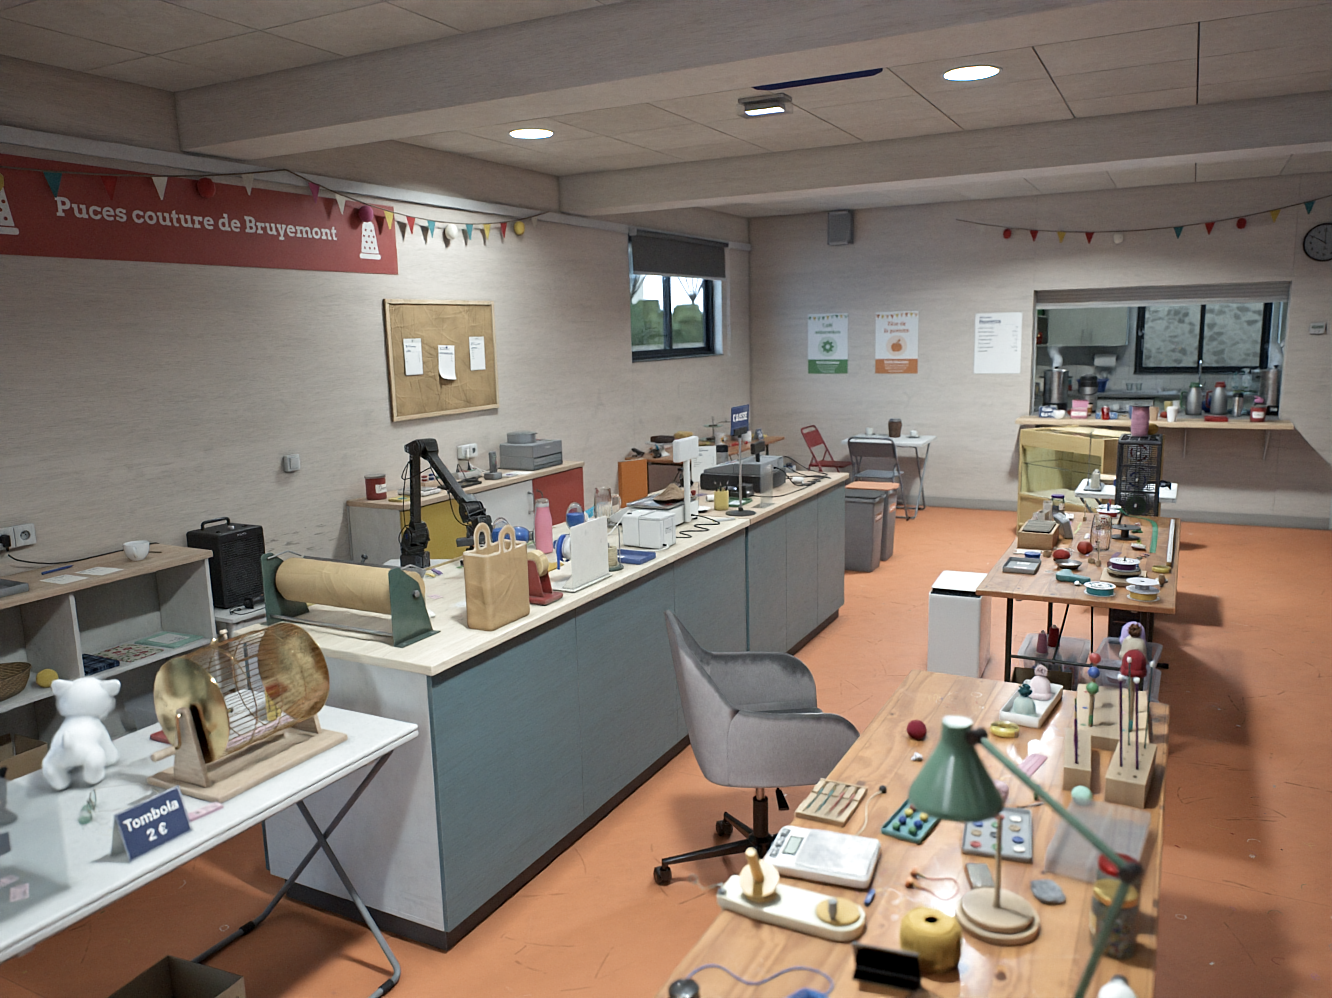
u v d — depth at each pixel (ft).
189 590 14.269
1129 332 39.004
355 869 9.871
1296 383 26.760
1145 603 11.832
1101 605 12.000
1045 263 29.166
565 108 12.481
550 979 9.097
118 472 14.041
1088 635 18.543
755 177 21.016
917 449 31.827
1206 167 24.472
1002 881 6.055
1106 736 7.844
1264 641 17.952
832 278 32.197
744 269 33.131
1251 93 16.357
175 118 14.504
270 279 16.160
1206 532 27.043
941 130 18.856
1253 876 10.472
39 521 13.107
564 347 23.868
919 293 30.992
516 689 10.150
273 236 16.148
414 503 13.056
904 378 31.646
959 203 30.003
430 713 9.043
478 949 9.567
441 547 18.295
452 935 9.610
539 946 9.589
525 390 22.562
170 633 14.443
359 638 9.725
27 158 12.697
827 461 32.031
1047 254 29.101
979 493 31.147
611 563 12.213
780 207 30.538
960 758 4.724
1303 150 17.179
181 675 7.649
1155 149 17.527
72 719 7.922
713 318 31.887
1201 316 38.073
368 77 12.763
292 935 9.866
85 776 7.805
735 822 11.132
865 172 19.934
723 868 10.887
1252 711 14.811
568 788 11.150
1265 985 8.770
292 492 16.812
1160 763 7.596
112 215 13.734
